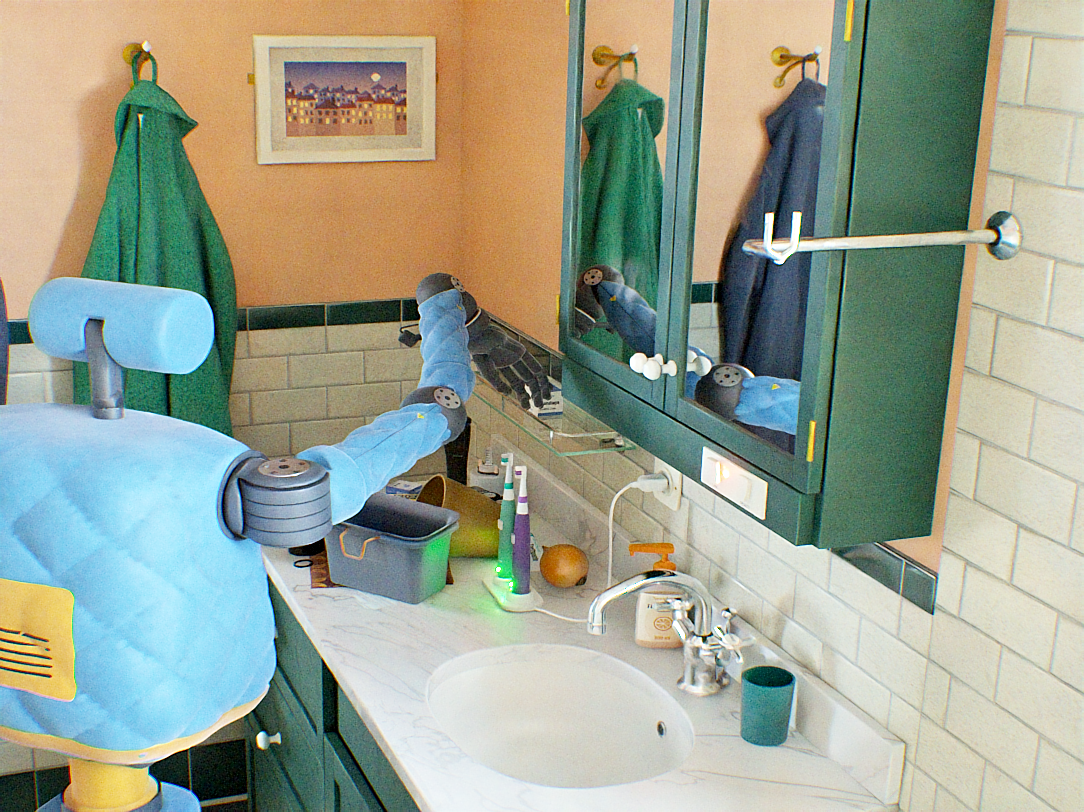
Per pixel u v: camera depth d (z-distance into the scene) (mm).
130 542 1802
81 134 2850
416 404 2120
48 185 2858
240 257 3029
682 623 2192
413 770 1934
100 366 1944
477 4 2956
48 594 1838
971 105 1623
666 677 2204
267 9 2899
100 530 1804
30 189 2849
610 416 2172
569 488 2735
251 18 2894
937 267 1672
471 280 3144
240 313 3052
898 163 1613
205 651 1897
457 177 3138
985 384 1656
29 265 2891
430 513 2473
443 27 3030
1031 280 1571
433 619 2380
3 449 1869
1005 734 1684
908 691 1845
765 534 2123
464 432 2930
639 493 2484
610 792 1894
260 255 3043
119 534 1803
